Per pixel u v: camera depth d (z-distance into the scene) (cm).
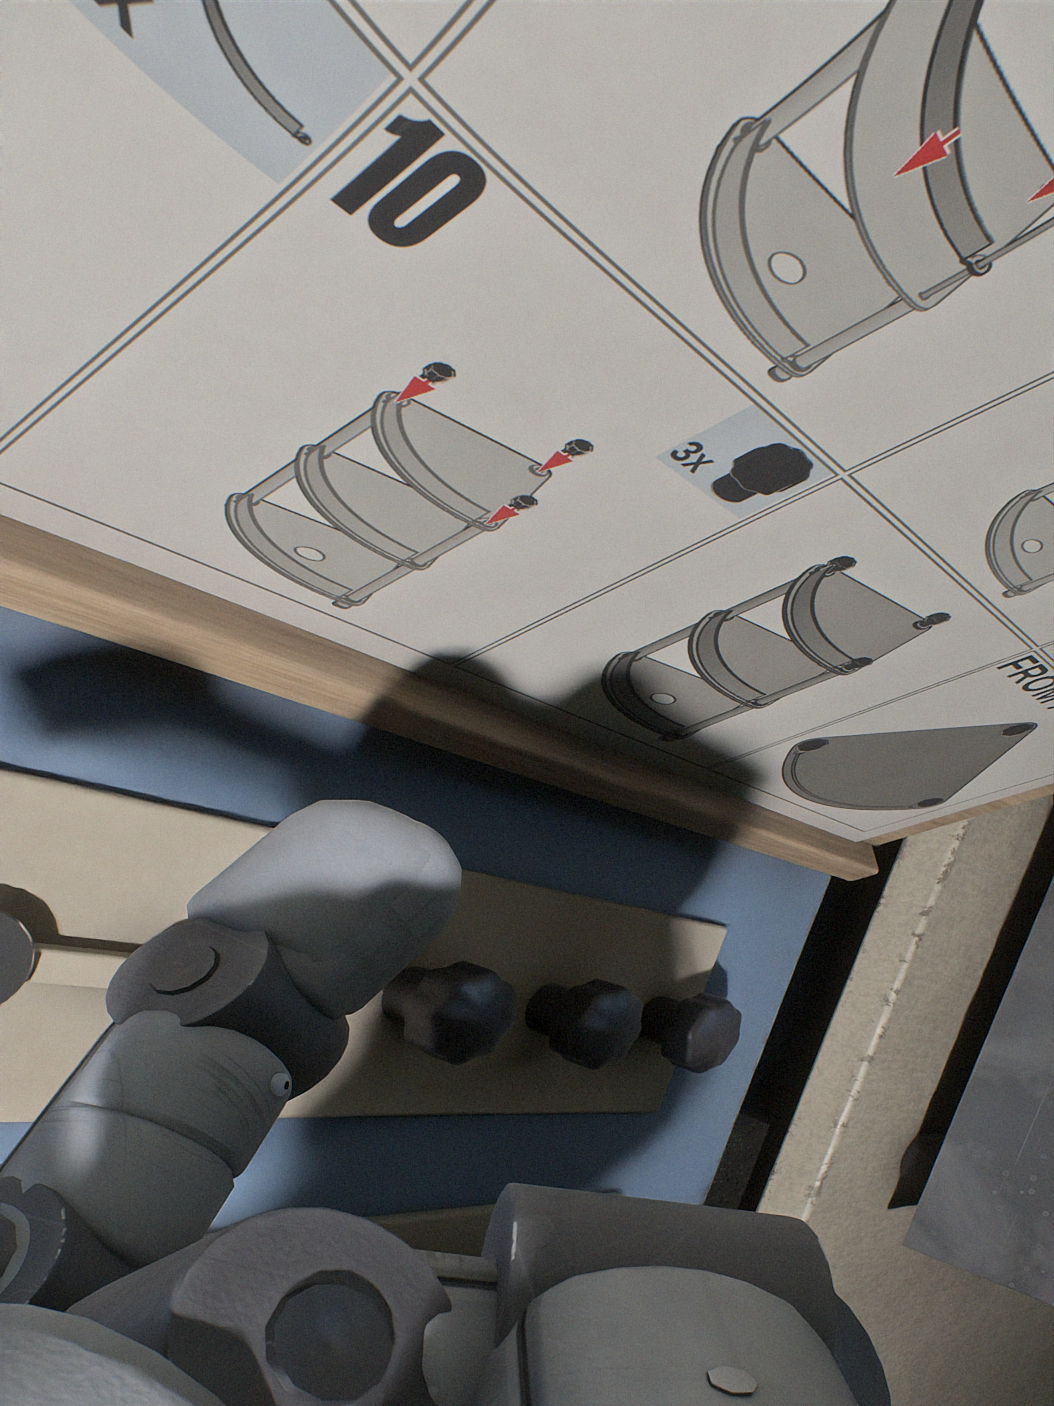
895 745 33.5
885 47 13.1
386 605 22.9
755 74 13.1
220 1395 5.4
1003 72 13.6
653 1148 43.1
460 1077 33.3
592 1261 6.5
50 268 14.3
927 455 20.3
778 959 45.0
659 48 12.7
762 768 34.0
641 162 13.9
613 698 28.2
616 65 12.8
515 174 13.8
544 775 29.7
